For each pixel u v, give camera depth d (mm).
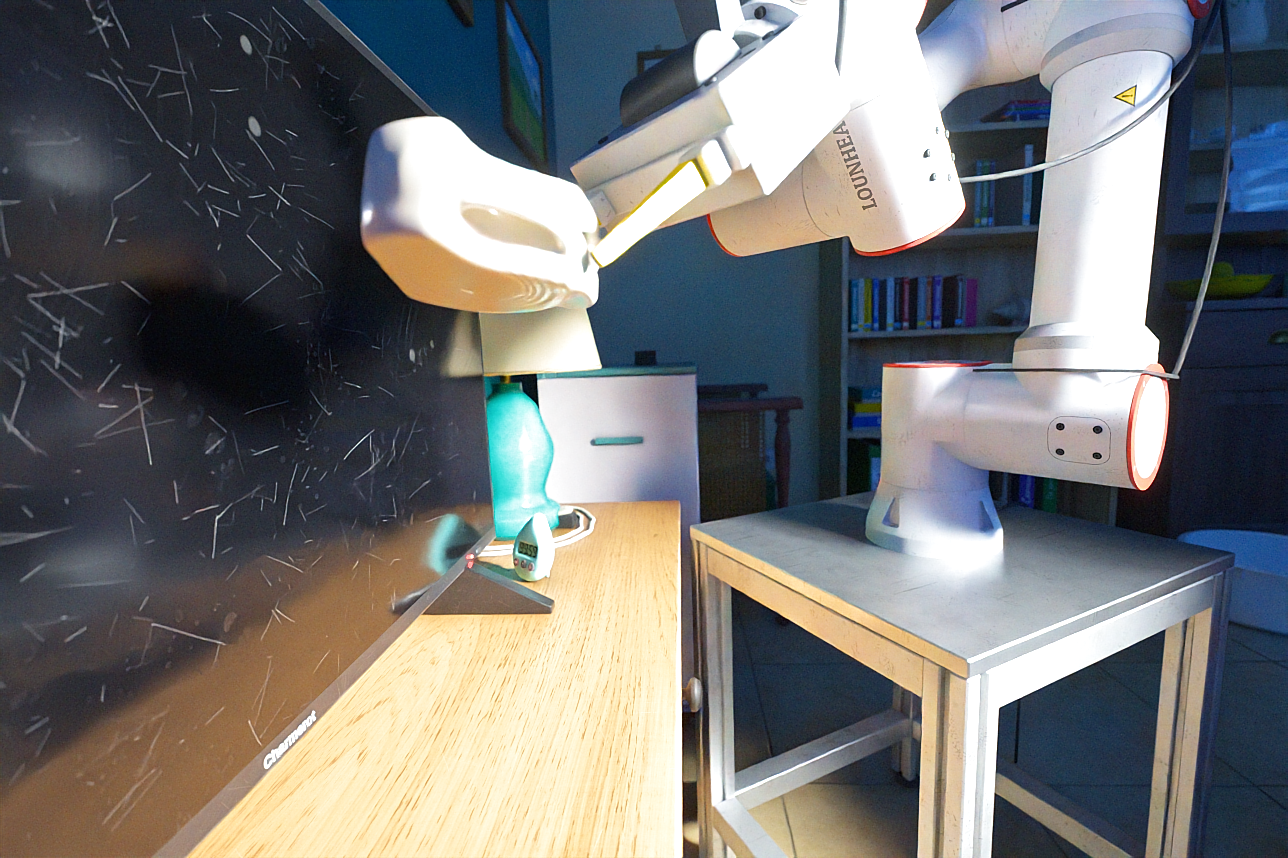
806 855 900
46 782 195
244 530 288
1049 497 2034
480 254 210
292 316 328
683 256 2292
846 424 2024
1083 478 561
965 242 2089
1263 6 1843
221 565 273
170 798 242
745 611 1735
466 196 191
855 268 2239
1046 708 1230
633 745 382
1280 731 1129
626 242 234
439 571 515
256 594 295
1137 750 1095
